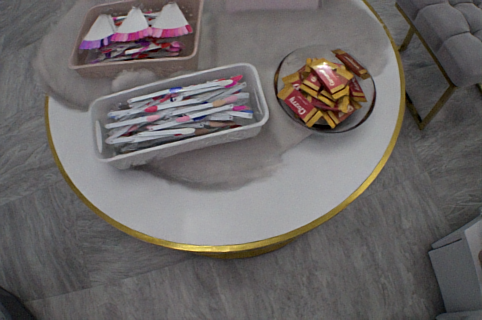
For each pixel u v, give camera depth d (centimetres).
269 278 111.2
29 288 110.5
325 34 80.3
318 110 69.7
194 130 61.7
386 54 80.6
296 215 67.7
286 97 67.8
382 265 110.8
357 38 78.7
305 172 70.7
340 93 66.0
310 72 70.7
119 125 63.0
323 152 72.0
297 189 69.5
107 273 113.0
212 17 84.4
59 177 126.0
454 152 123.9
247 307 108.1
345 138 73.0
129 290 110.8
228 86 64.6
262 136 70.0
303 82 69.5
